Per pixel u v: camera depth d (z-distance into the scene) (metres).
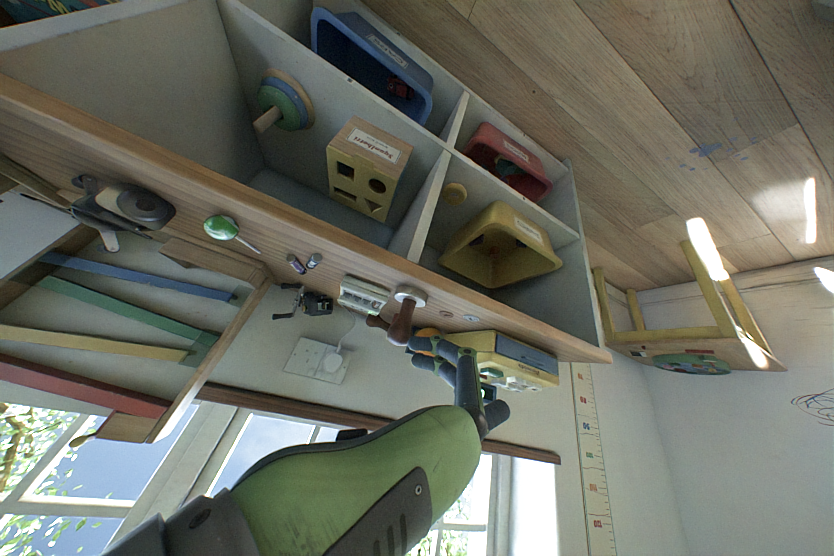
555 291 0.600
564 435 0.817
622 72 0.574
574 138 0.736
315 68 0.392
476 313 0.363
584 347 0.409
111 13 0.257
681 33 0.498
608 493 0.804
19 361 0.295
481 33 0.575
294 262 0.333
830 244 0.838
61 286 0.324
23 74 0.216
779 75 0.516
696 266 0.914
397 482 0.076
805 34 0.461
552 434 0.794
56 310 0.332
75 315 0.338
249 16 0.351
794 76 0.512
